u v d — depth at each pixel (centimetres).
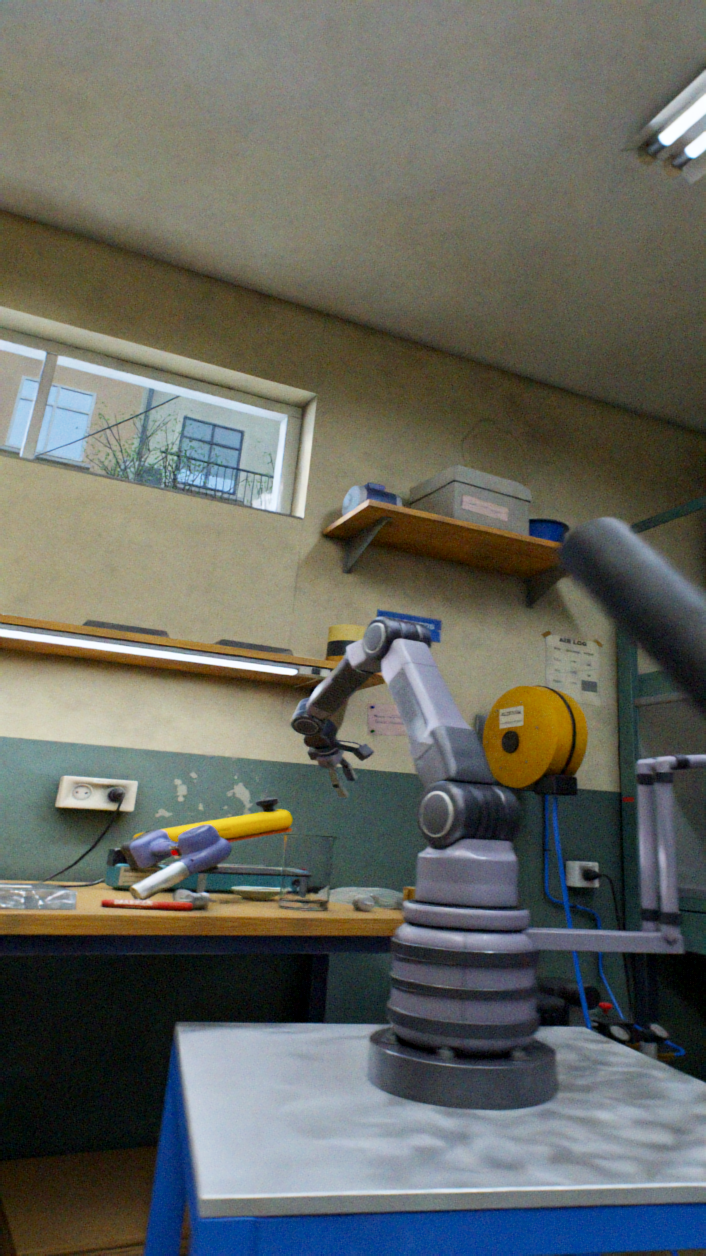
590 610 269.4
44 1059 171.7
